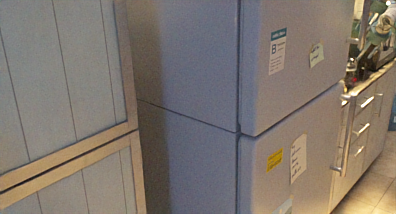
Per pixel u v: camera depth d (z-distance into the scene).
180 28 1.050
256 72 0.929
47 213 0.852
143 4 1.121
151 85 1.216
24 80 0.740
